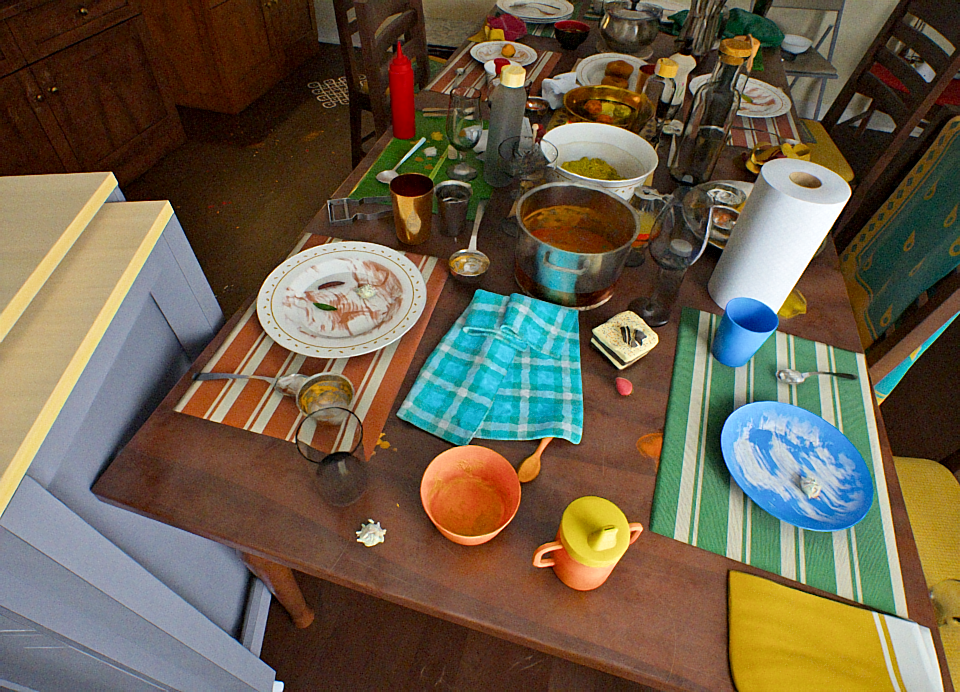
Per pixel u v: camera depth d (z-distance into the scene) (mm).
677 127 1385
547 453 732
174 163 2586
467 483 694
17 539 479
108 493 666
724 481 712
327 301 901
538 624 587
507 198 1138
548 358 840
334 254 959
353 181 1159
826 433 751
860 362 864
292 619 1235
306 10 3320
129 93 2337
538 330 866
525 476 703
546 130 1299
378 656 1223
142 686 827
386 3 1508
